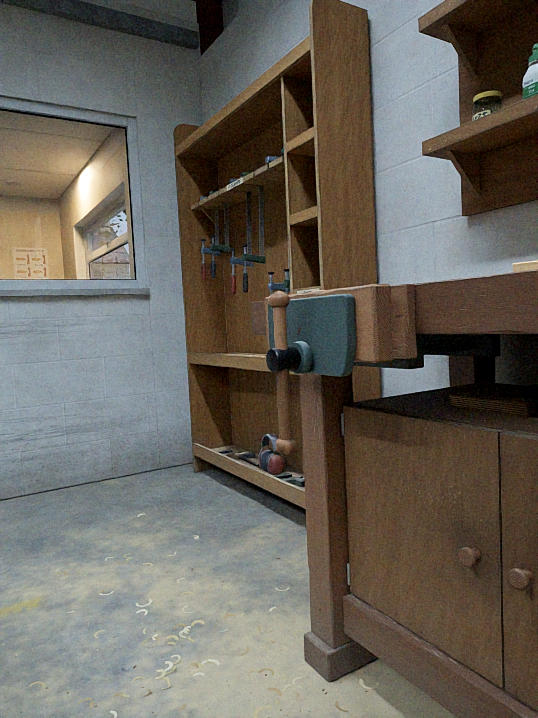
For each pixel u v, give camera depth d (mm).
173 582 1705
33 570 1840
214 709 1135
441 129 1670
